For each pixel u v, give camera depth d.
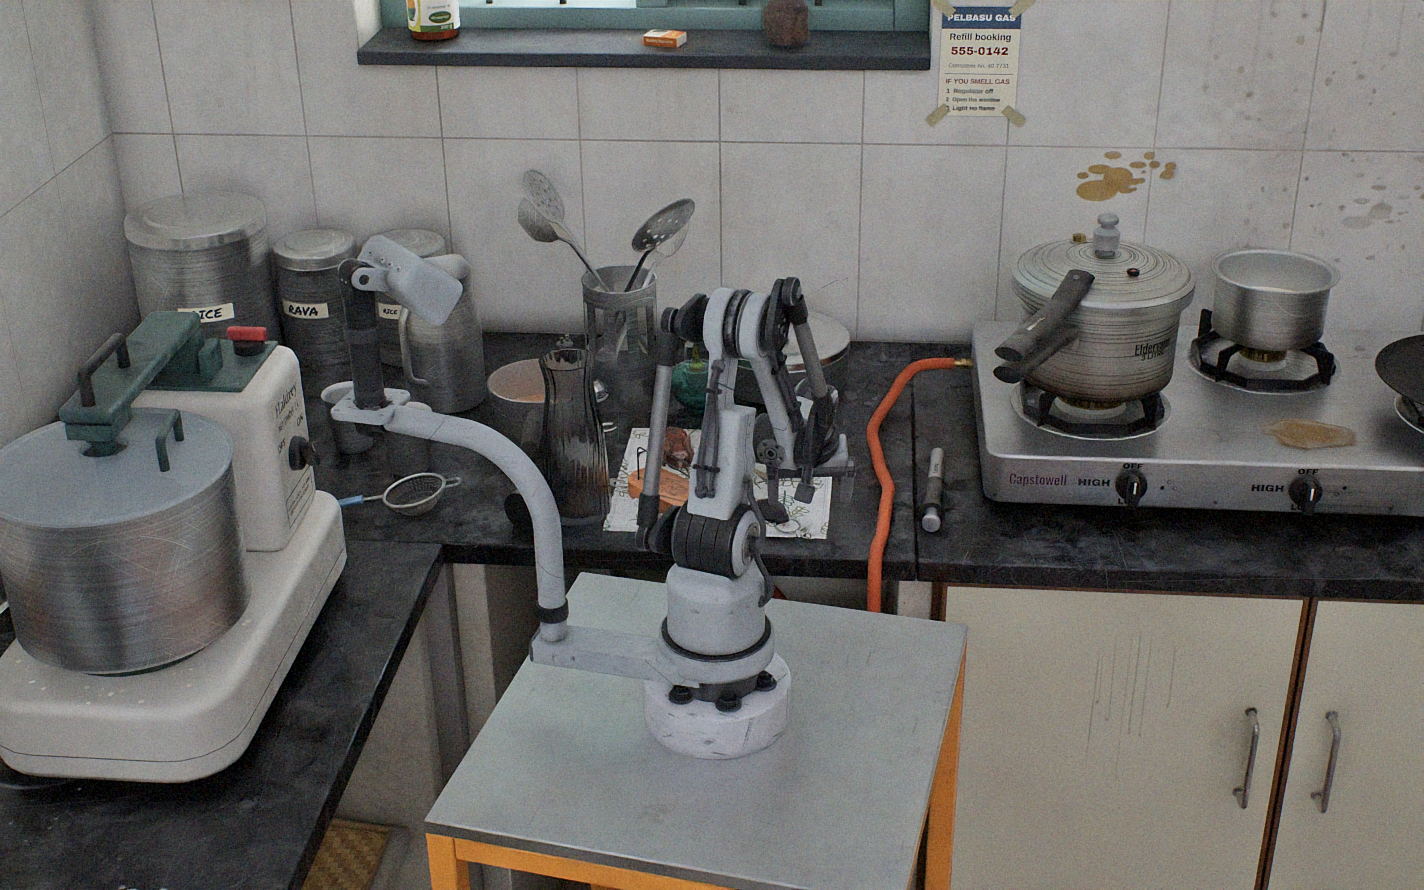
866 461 2.186
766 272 2.485
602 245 2.492
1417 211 2.347
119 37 2.423
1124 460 2.002
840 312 2.502
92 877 1.518
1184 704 2.035
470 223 2.498
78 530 1.508
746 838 1.517
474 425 1.581
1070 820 2.130
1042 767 2.098
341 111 2.440
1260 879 2.141
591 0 2.502
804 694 1.707
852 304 2.494
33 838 1.566
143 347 1.672
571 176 2.449
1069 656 2.021
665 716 1.617
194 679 1.613
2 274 2.185
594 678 1.738
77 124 2.380
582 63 2.358
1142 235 2.402
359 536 2.040
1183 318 2.452
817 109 2.368
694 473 1.560
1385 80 2.271
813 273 2.478
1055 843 2.149
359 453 2.230
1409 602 1.942
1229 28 2.261
